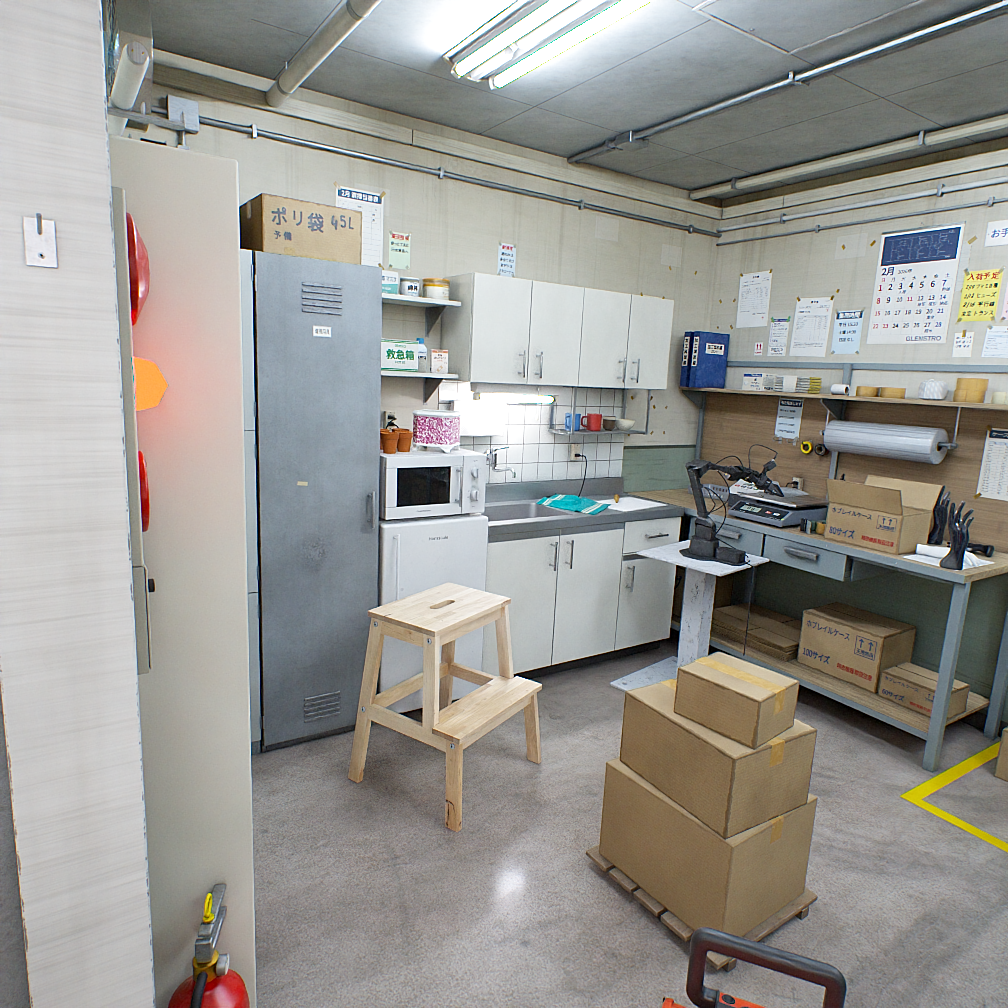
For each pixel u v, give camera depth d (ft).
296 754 8.586
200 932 3.810
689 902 5.948
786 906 6.272
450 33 7.283
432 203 10.160
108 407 2.280
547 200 11.210
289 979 5.448
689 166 11.361
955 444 9.791
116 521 2.353
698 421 14.011
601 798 7.997
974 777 8.828
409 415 10.577
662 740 6.168
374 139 9.537
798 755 5.932
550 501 11.589
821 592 12.098
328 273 7.905
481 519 9.591
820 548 9.933
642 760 6.411
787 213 12.190
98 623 2.380
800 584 12.431
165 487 3.636
